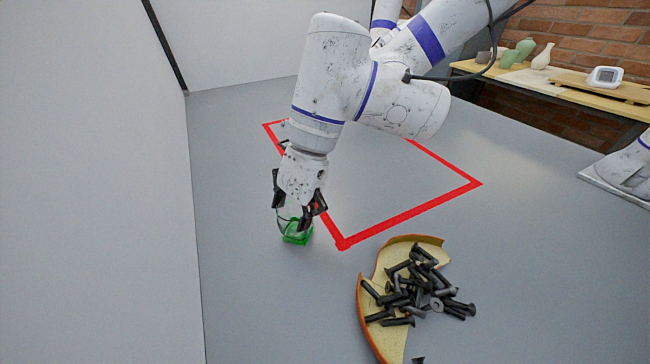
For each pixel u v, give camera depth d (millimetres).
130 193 317
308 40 325
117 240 254
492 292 436
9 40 208
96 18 424
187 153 784
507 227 550
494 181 675
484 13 366
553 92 1241
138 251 286
